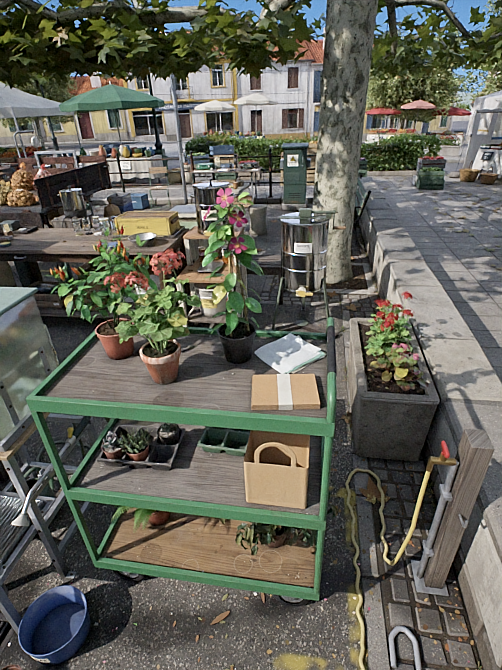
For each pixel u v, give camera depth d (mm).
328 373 1128
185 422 1161
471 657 1487
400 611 1634
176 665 1504
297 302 4257
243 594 1718
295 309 4113
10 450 1447
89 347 1516
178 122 7941
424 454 2337
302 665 1488
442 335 2580
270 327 3799
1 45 3358
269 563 1631
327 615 1633
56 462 1358
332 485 2195
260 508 1356
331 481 2218
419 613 1625
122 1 3348
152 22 3565
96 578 1802
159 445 1565
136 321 1221
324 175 4263
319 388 1241
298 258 3257
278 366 1342
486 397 2026
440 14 5008
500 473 1615
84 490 1427
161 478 1485
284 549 1681
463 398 2039
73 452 2487
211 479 1472
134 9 3491
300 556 1651
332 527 1976
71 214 4060
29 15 3289
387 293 3830
